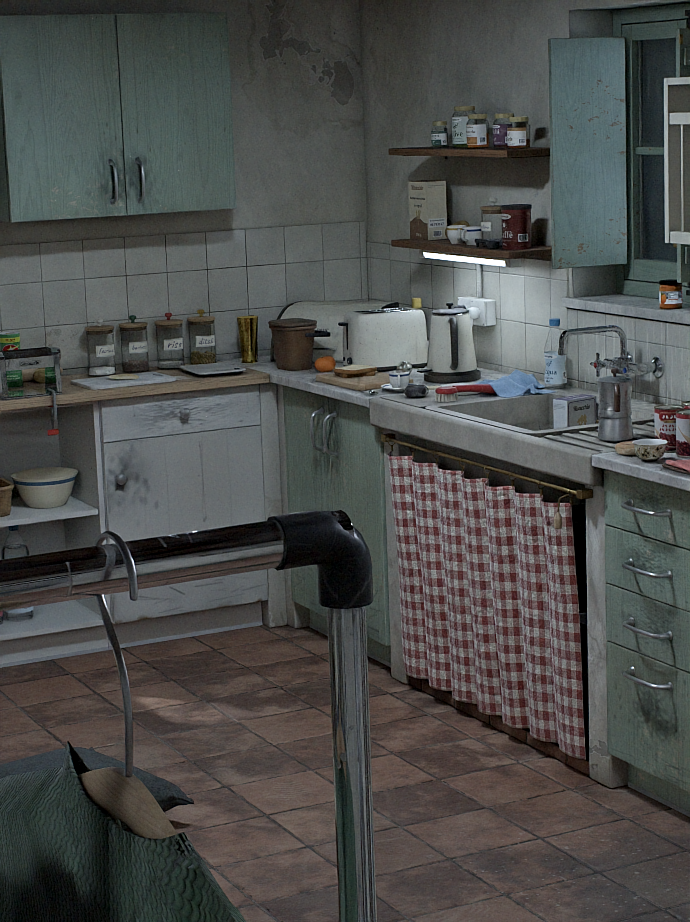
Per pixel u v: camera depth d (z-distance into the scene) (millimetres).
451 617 5722
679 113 5079
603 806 5028
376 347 6547
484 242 6151
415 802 5095
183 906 936
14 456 6721
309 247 7120
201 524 6640
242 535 1014
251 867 4704
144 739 5691
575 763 5291
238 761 5461
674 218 5173
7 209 6337
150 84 6460
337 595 1045
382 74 6985
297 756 5485
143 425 6495
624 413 5145
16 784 1160
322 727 5729
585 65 5863
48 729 5808
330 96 7082
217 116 6580
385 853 4759
